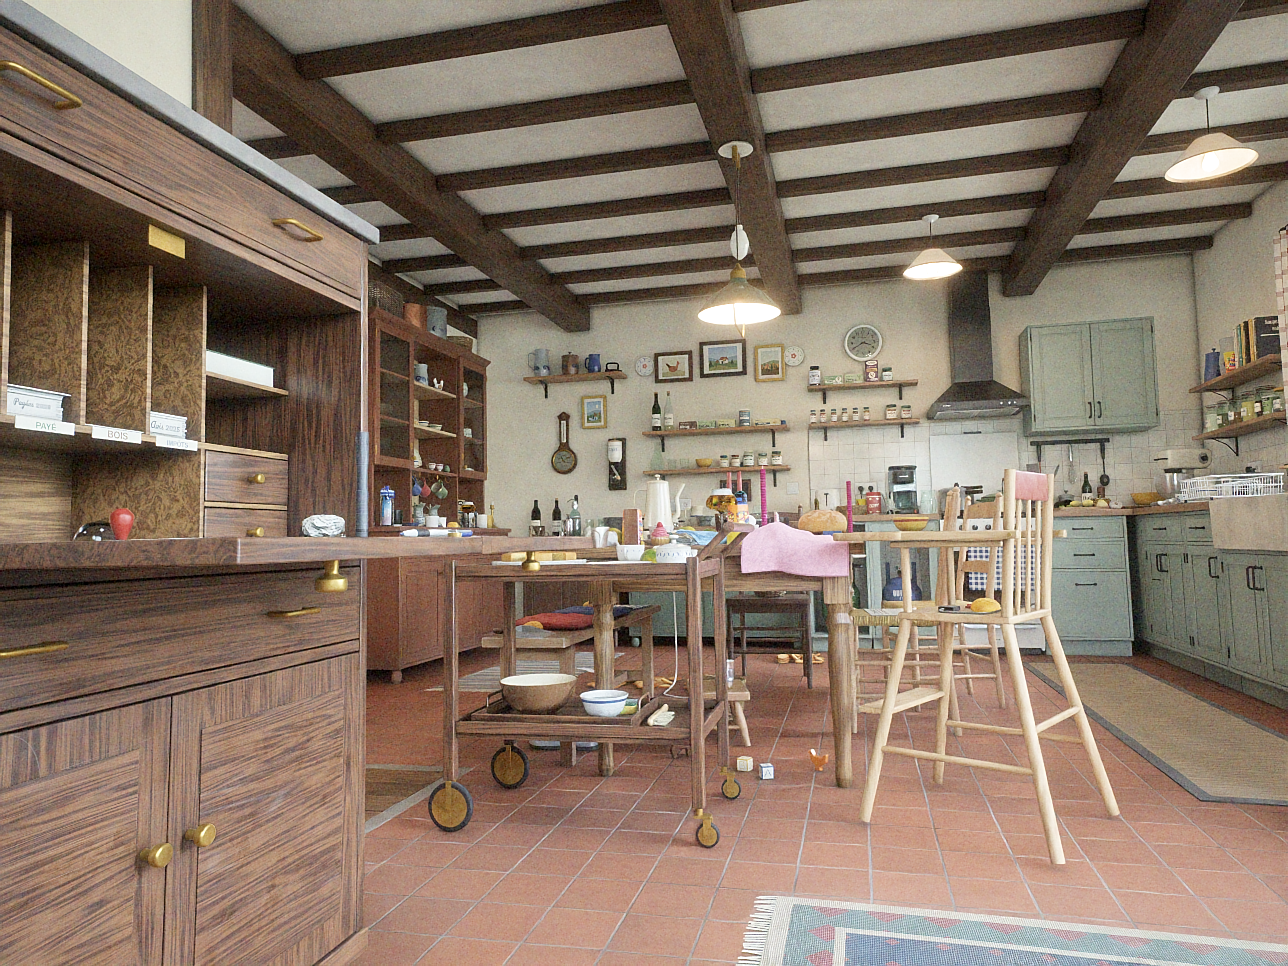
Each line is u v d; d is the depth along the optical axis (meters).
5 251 1.093
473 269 5.994
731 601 4.529
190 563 0.634
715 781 2.771
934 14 3.194
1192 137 4.169
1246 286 5.205
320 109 3.506
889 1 3.110
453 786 2.347
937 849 2.146
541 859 2.126
